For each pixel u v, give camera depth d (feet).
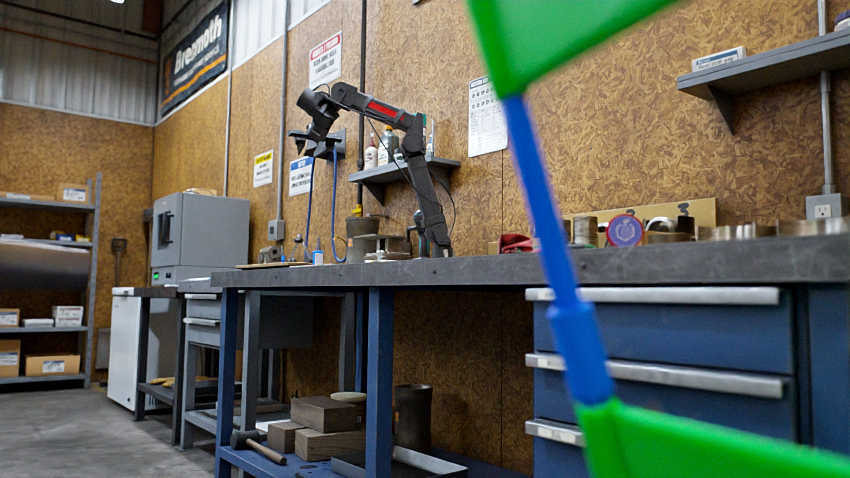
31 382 18.259
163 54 20.460
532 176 1.620
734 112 5.612
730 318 3.102
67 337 18.880
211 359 14.599
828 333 2.792
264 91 13.849
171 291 11.636
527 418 7.286
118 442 11.498
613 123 6.613
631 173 6.404
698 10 5.944
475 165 8.265
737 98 5.599
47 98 18.985
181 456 10.570
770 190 5.328
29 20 18.714
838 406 2.743
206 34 16.945
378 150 9.543
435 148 8.953
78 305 19.105
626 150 6.468
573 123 7.031
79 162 19.350
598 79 6.801
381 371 5.553
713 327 3.166
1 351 17.001
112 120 19.984
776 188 5.291
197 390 11.999
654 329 3.421
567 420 3.839
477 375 7.983
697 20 5.945
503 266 4.211
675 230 5.395
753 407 2.990
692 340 3.248
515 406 7.444
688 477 1.400
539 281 3.955
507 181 7.785
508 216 7.733
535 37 1.468
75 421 13.315
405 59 9.677
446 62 8.881
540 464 3.983
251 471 7.408
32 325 17.261
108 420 13.468
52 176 18.892
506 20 1.549
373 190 9.794
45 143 18.832
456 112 8.639
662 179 6.126
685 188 5.933
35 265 2.656
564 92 7.162
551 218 1.625
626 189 6.438
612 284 4.638
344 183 10.883
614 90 6.630
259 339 10.196
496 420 7.672
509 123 1.627
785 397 2.882
